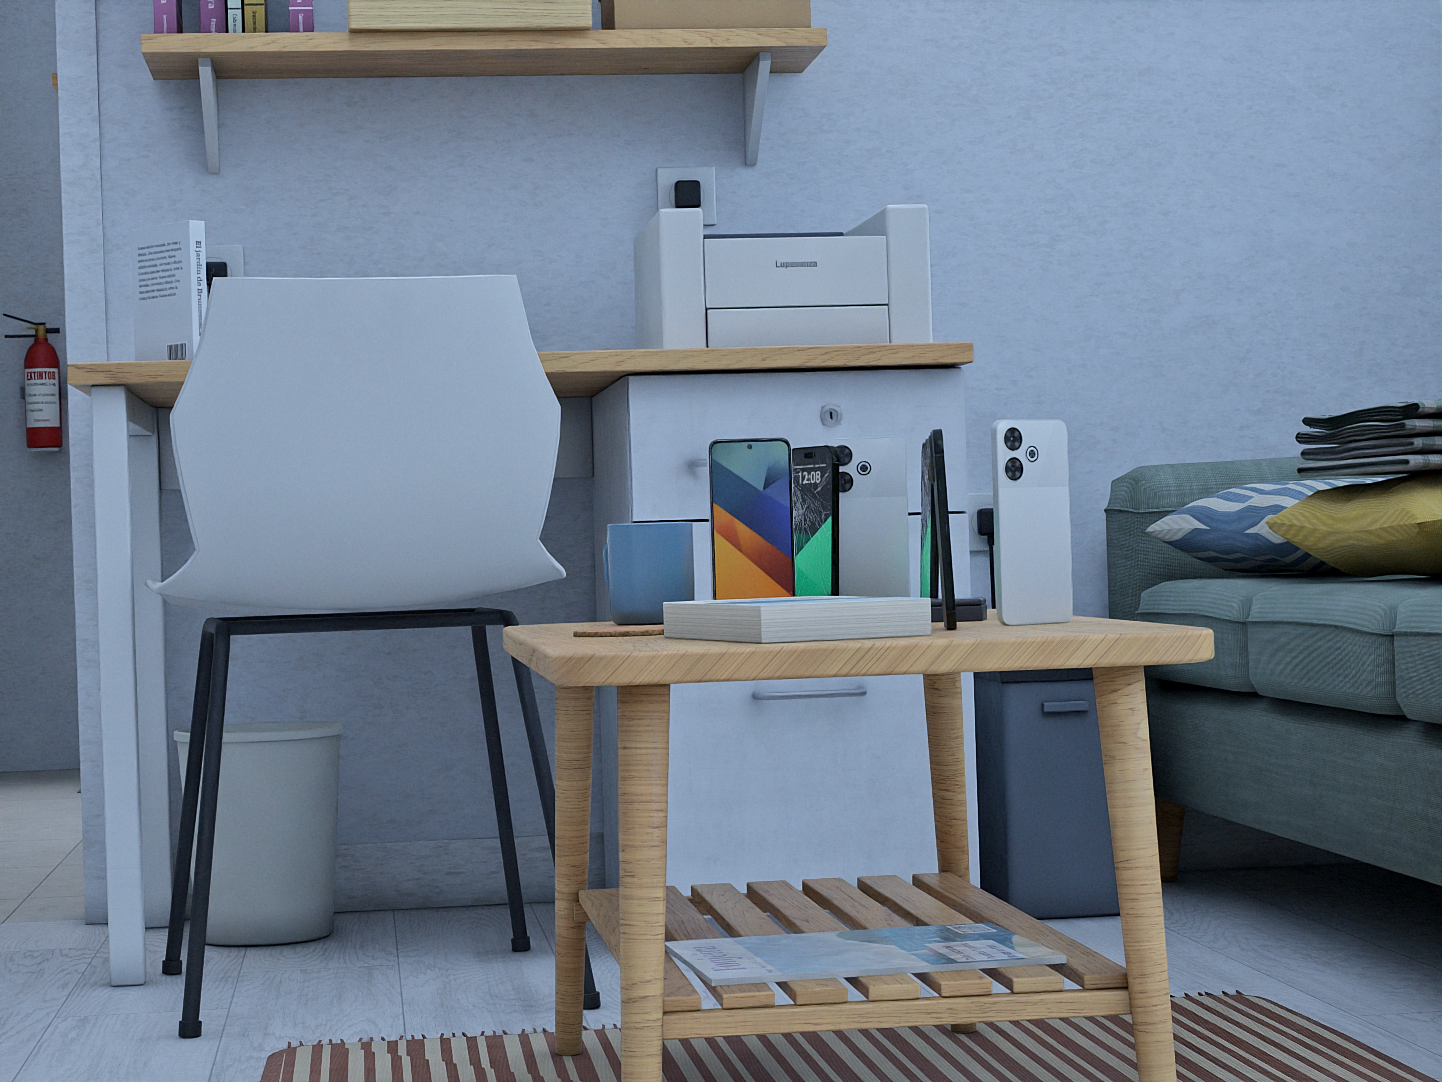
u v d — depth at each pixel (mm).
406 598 3140
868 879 2754
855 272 3617
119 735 3349
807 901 2603
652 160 4040
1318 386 4167
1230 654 3461
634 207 4037
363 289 3023
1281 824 3341
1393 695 2957
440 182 4001
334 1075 2696
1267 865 4142
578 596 4024
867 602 2122
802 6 3856
